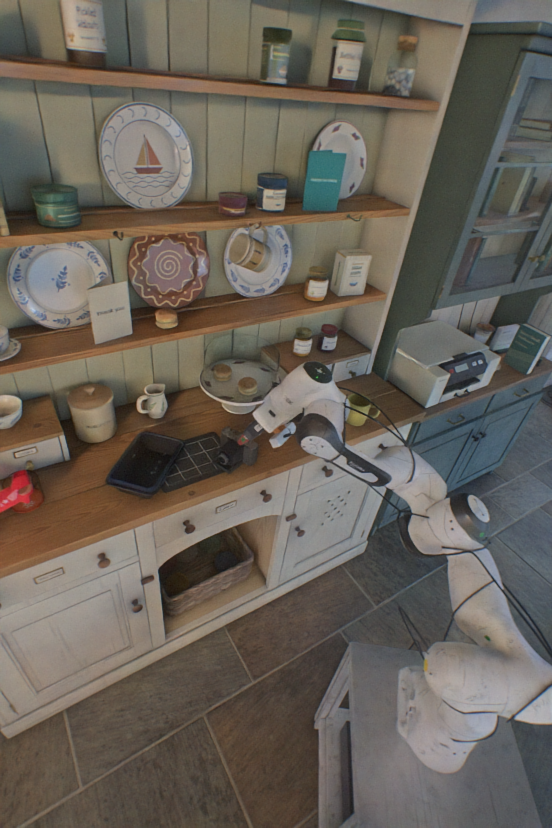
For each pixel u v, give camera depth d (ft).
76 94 3.099
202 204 3.914
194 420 4.775
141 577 4.407
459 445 6.891
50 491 3.844
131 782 4.594
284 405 3.453
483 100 4.033
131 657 5.214
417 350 6.002
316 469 4.873
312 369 3.261
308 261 5.033
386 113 4.442
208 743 4.915
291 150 4.156
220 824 4.400
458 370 5.833
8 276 3.469
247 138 3.882
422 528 3.408
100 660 4.926
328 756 4.515
